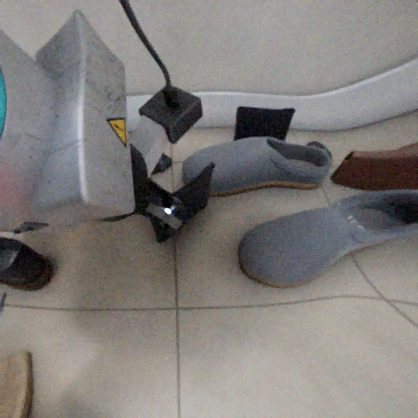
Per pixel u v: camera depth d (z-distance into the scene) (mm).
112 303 335
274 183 426
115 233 401
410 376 272
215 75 448
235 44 394
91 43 101
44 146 96
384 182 398
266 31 385
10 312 333
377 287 318
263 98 475
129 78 457
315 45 409
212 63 425
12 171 88
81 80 94
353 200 343
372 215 369
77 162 90
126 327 316
